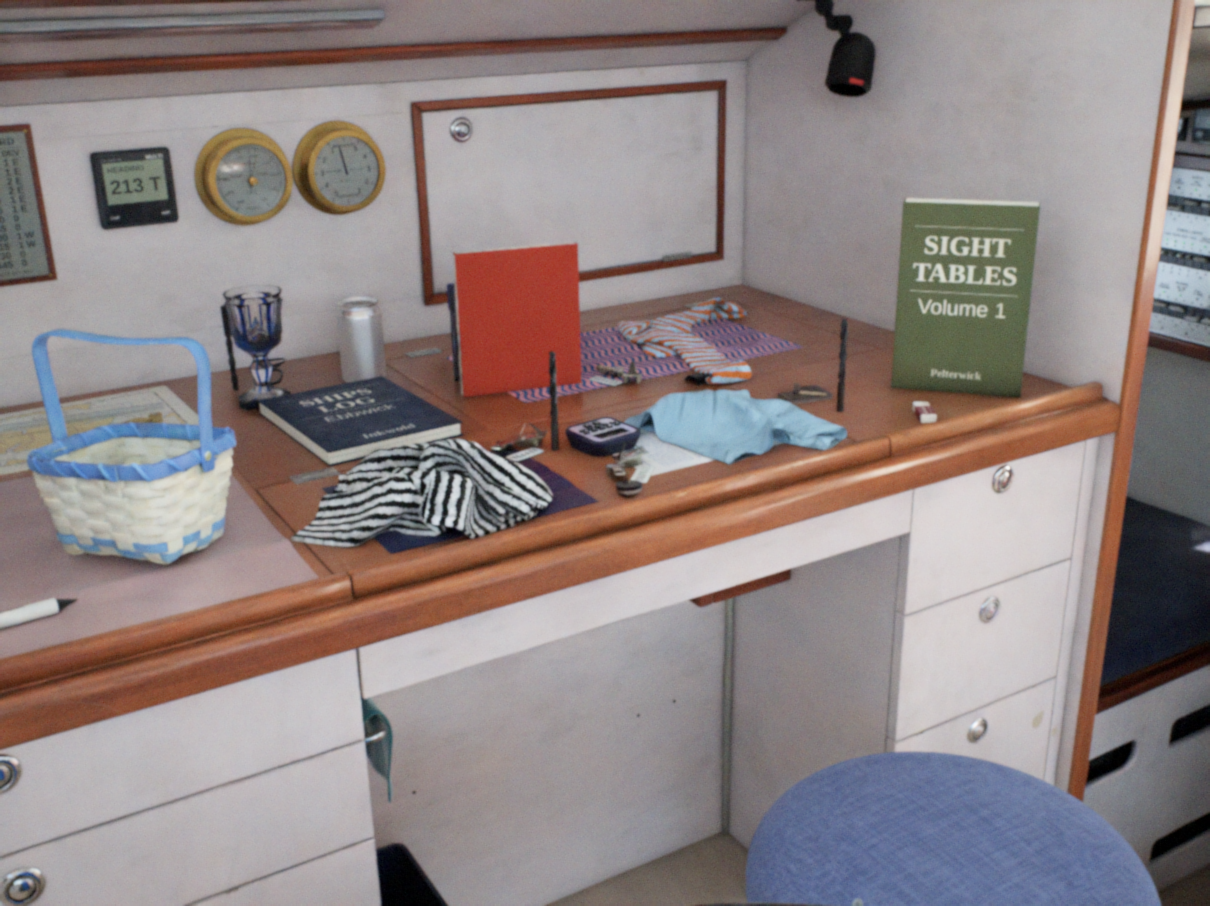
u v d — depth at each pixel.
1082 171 1.741
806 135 2.219
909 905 1.159
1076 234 1.770
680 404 1.679
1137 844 2.530
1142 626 2.389
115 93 1.773
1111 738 2.361
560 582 1.344
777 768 2.043
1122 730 2.373
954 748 1.846
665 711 2.064
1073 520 1.831
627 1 1.896
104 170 1.795
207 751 1.221
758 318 2.221
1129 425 1.775
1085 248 1.762
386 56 1.861
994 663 1.835
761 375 1.907
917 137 1.993
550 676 1.918
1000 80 1.831
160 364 1.933
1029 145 1.810
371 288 2.073
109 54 1.653
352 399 1.773
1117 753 2.481
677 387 1.860
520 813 1.968
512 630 1.367
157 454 1.409
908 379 1.825
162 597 1.254
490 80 2.073
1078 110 1.727
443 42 1.894
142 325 1.902
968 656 1.798
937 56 1.925
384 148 2.014
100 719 1.124
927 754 1.400
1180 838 2.716
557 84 2.137
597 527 1.379
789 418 1.661
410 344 2.106
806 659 1.914
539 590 1.332
